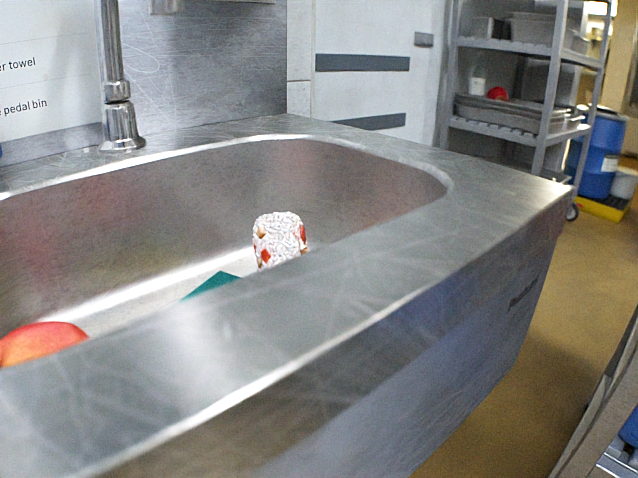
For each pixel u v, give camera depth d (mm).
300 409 125
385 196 350
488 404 1112
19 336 188
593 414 861
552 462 909
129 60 358
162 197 343
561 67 2219
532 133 1652
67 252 299
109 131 330
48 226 282
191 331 126
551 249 292
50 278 294
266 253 331
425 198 312
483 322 229
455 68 1786
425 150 349
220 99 444
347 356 131
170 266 369
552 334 1394
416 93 1676
